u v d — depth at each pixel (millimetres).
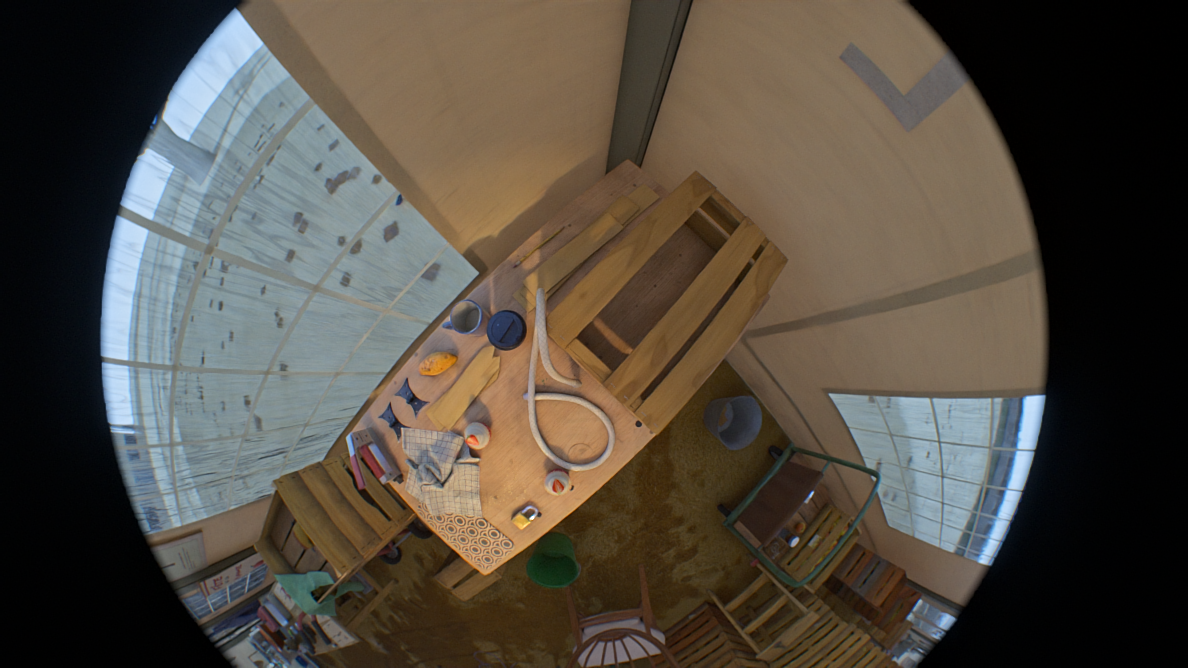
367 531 564
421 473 651
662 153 775
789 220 592
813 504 1228
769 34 238
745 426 1412
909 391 475
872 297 485
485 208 704
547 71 431
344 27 116
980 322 160
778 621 1104
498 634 1387
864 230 402
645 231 554
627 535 1487
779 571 710
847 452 993
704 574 1445
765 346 1137
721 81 420
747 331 1183
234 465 368
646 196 768
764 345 1139
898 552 747
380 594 1216
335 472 628
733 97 438
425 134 379
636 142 747
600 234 747
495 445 709
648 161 854
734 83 402
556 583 1239
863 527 1169
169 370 124
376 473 620
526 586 1446
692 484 1517
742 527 1228
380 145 324
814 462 1420
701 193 564
